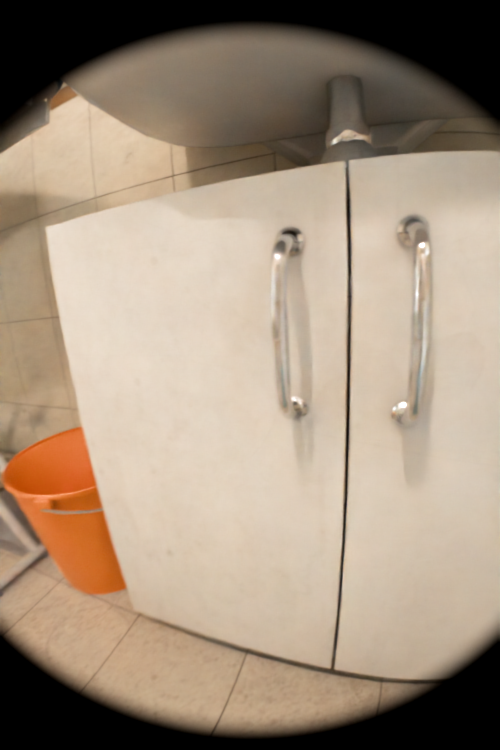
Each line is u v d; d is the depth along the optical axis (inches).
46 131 24.61
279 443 10.55
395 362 8.65
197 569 13.71
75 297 11.75
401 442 9.19
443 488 9.12
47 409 34.01
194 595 14.37
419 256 6.38
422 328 6.58
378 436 9.37
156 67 8.06
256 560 12.37
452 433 8.63
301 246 8.54
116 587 21.09
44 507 16.73
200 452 11.76
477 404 8.20
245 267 9.30
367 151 9.02
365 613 11.39
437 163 6.97
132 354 11.56
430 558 9.87
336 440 9.85
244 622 13.80
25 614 18.79
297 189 8.24
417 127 13.69
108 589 20.89
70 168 24.83
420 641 10.95
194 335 10.49
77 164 24.51
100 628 18.39
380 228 7.86
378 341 8.65
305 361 9.49
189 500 12.63
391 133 14.06
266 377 10.05
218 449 11.45
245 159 20.30
